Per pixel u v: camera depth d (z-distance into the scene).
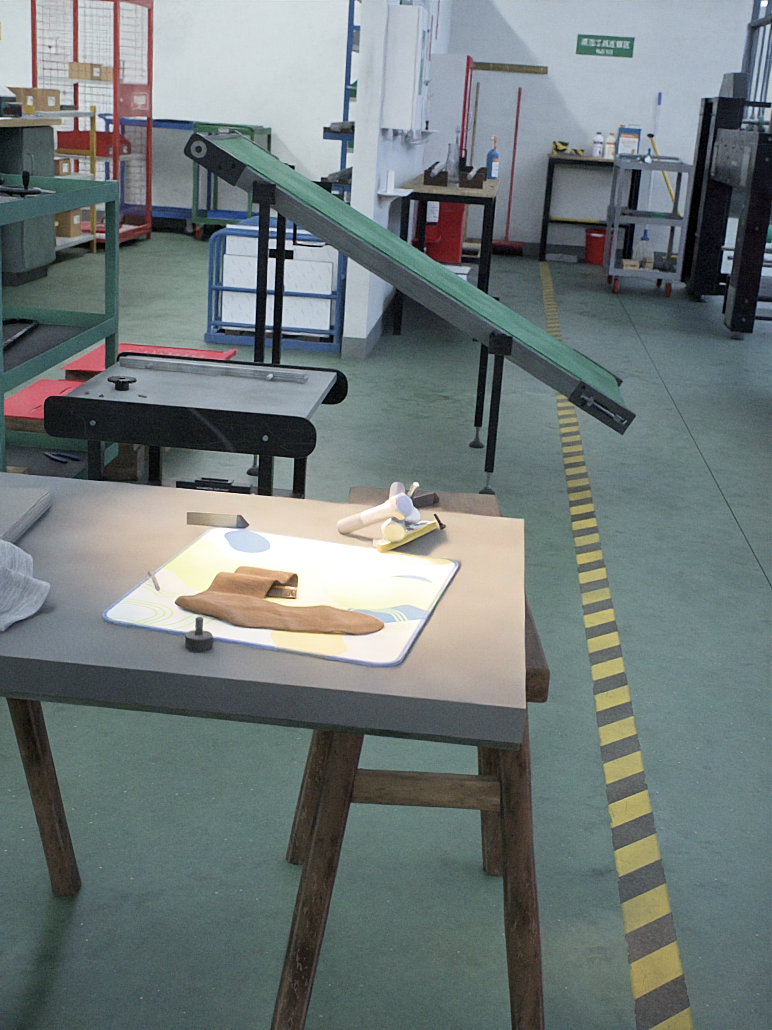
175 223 10.902
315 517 1.607
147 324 6.429
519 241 10.669
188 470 4.021
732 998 1.760
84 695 1.170
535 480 4.165
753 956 1.852
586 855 2.076
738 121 8.177
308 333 6.050
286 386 3.133
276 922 1.856
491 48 10.265
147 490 1.669
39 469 3.459
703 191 8.405
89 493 1.641
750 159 6.945
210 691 1.157
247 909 1.881
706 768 2.382
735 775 2.363
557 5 10.127
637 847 2.106
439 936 1.849
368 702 1.145
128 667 1.159
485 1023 1.680
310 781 1.934
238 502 1.645
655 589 3.271
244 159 3.857
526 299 8.145
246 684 1.151
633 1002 1.738
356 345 5.882
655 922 1.912
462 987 1.745
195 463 4.101
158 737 2.361
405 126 5.688
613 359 6.329
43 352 3.189
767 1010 1.740
